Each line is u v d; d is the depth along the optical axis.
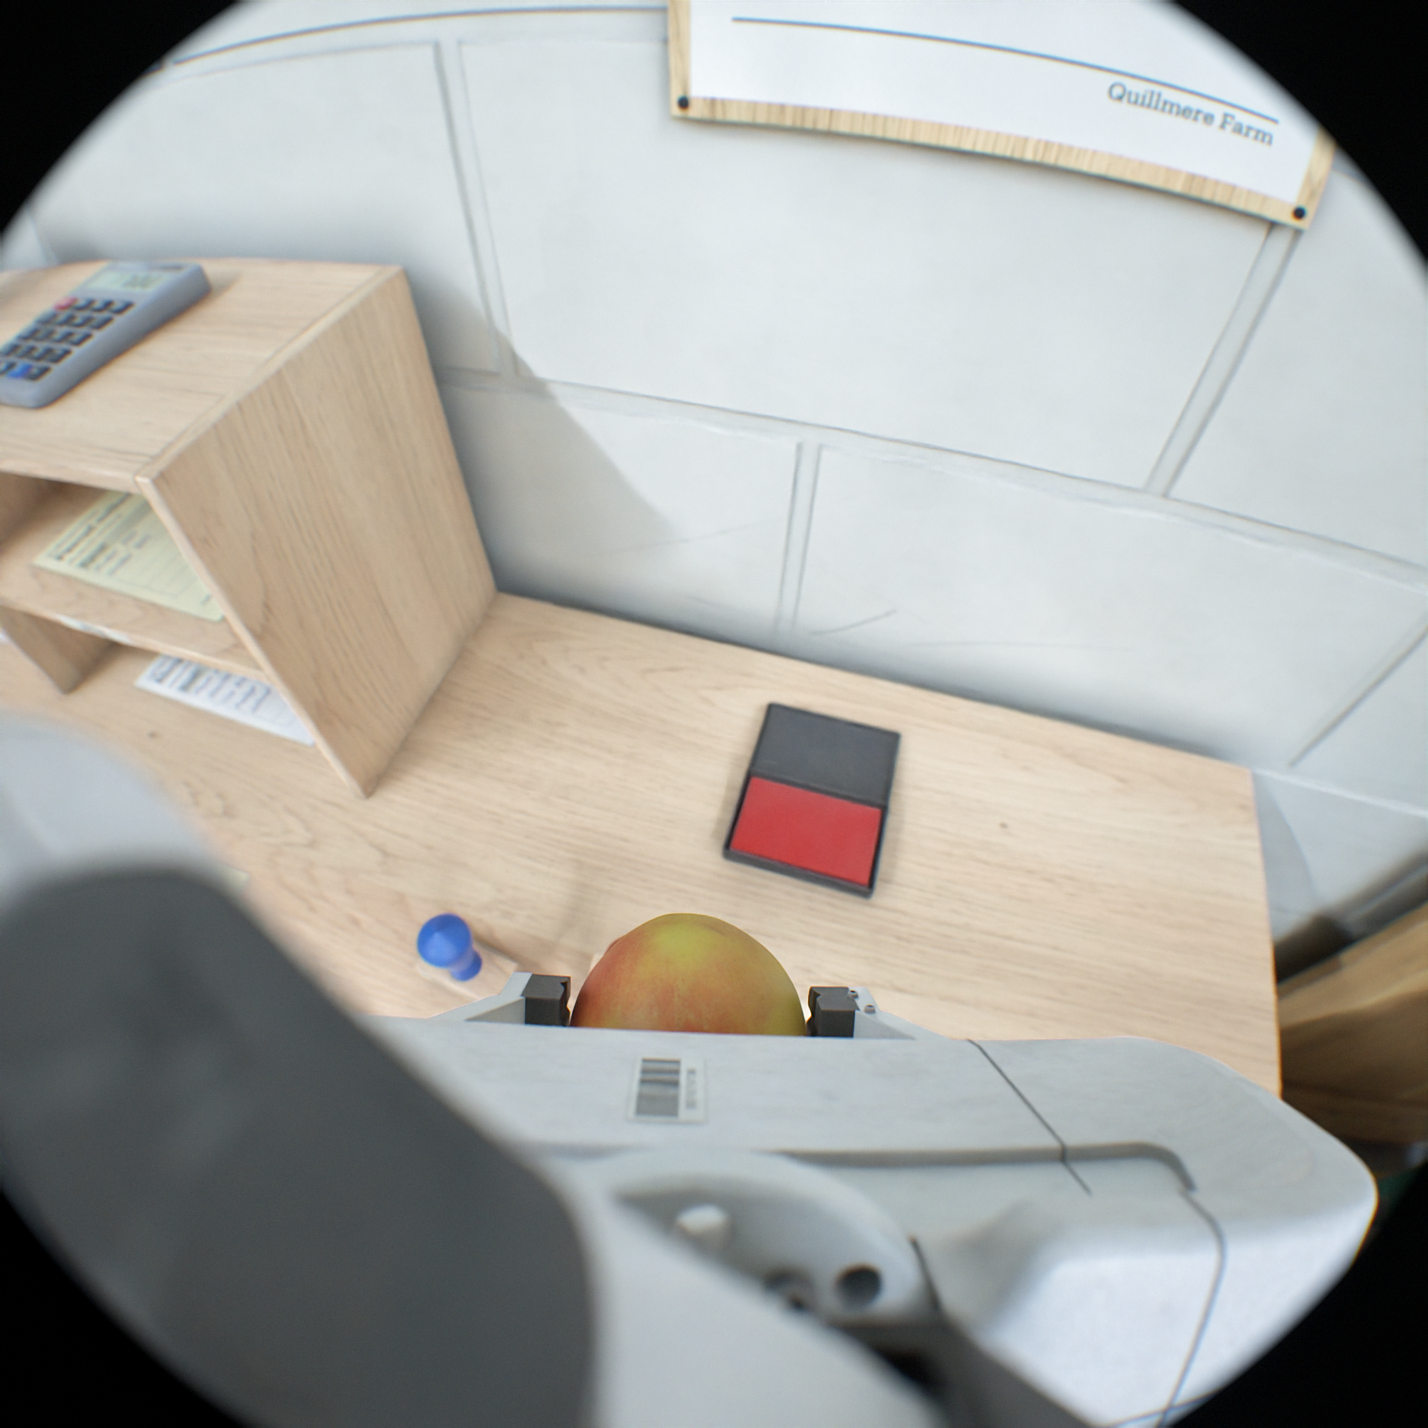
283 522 0.408
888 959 0.489
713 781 0.570
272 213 0.461
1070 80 0.288
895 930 0.501
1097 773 0.575
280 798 0.558
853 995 0.178
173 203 0.469
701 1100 0.114
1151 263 0.347
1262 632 0.498
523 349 0.502
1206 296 0.349
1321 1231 0.070
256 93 0.392
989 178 0.342
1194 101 0.275
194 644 0.454
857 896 0.513
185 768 0.573
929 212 0.364
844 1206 0.077
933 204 0.360
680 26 0.316
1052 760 0.582
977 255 0.373
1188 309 0.358
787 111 0.336
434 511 0.555
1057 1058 0.130
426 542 0.555
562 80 0.358
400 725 0.580
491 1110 0.108
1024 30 0.278
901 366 0.436
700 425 0.512
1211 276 0.341
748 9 0.303
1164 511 0.457
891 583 0.572
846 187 0.366
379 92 0.381
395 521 0.511
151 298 0.399
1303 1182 0.078
